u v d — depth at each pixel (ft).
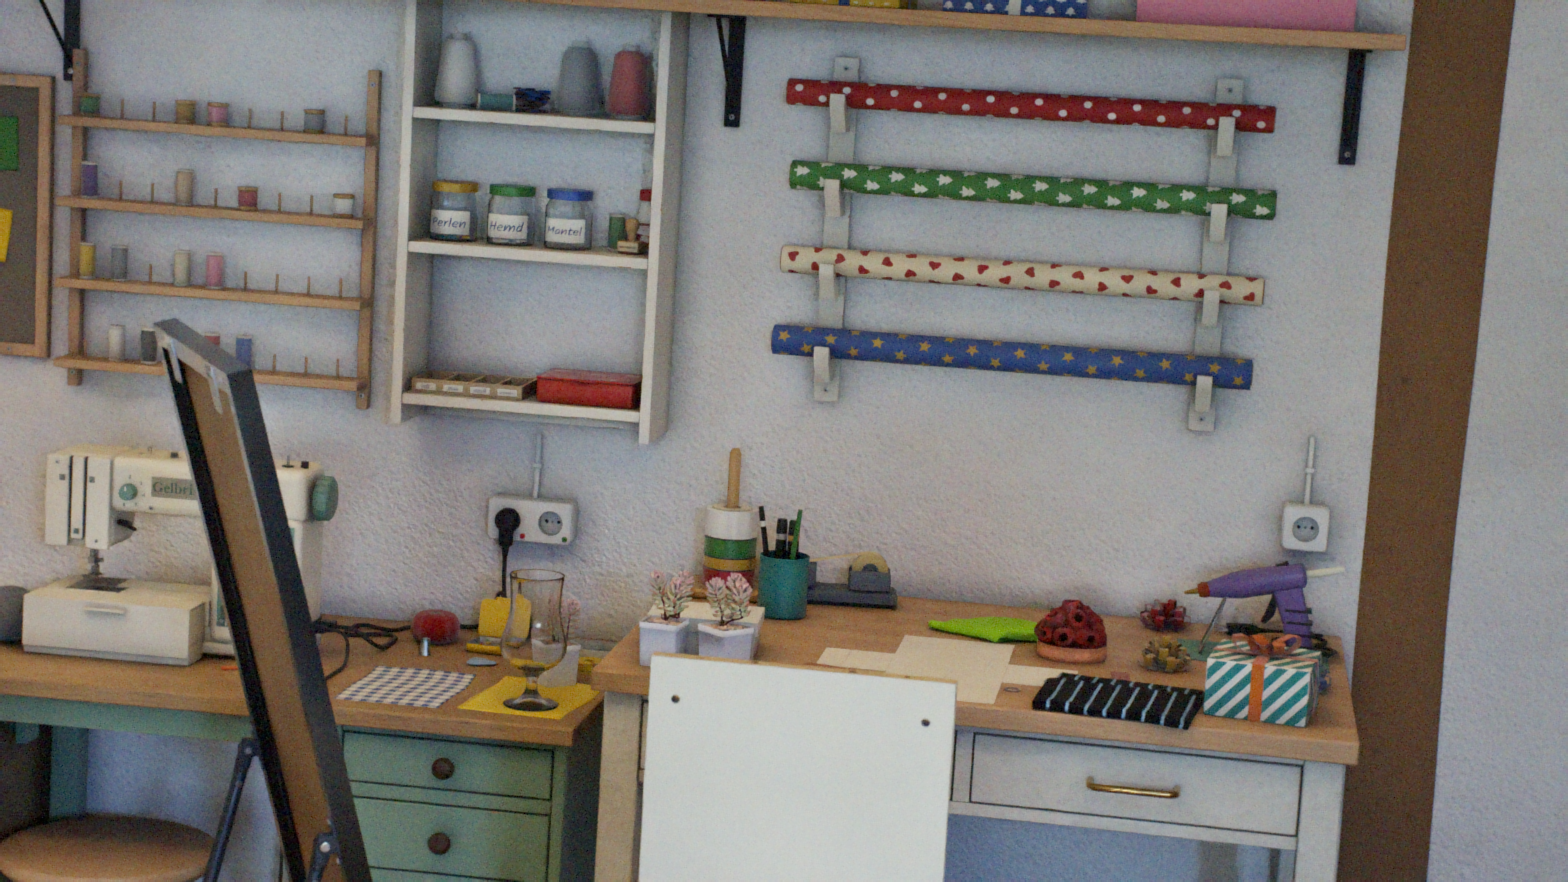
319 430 14.921
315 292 14.824
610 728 12.649
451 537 14.886
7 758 14.750
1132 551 14.330
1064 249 14.182
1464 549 14.073
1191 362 13.907
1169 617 14.062
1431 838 14.288
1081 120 13.859
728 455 14.593
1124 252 14.138
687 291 14.512
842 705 8.679
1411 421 14.024
